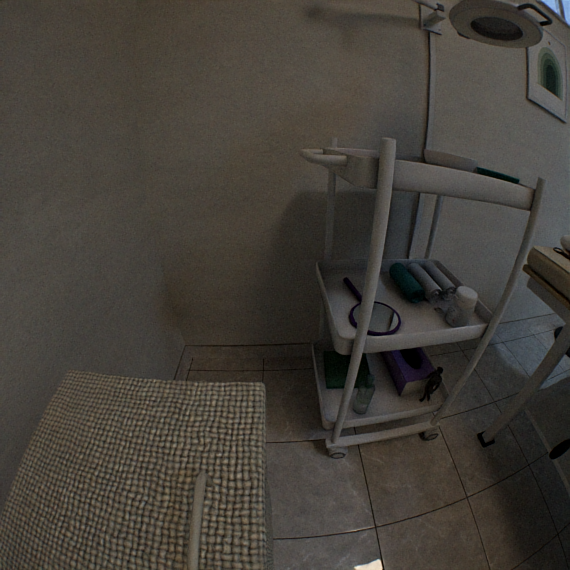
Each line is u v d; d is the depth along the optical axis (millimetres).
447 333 497
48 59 209
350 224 839
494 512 460
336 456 717
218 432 268
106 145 484
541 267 498
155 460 226
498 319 468
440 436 758
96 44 318
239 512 189
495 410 800
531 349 1055
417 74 573
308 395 963
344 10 467
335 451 710
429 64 546
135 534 149
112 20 326
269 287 950
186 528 167
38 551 81
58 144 321
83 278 450
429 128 656
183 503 190
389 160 297
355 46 534
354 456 738
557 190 753
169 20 443
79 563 96
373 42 524
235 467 232
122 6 331
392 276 724
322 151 547
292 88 606
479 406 835
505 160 707
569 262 440
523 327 1203
